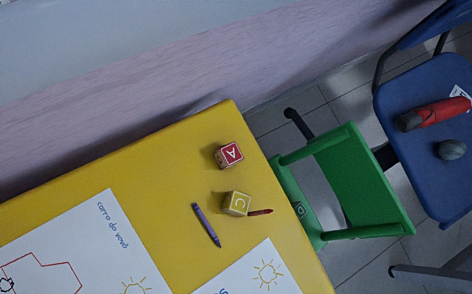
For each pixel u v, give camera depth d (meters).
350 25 0.673
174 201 0.591
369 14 0.654
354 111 1.283
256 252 0.585
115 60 0.328
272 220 0.604
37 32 0.229
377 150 0.827
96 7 0.233
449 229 1.208
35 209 0.558
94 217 0.566
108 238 0.560
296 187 0.873
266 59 0.632
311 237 0.843
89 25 0.251
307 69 0.952
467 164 0.782
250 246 0.587
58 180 0.576
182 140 0.621
